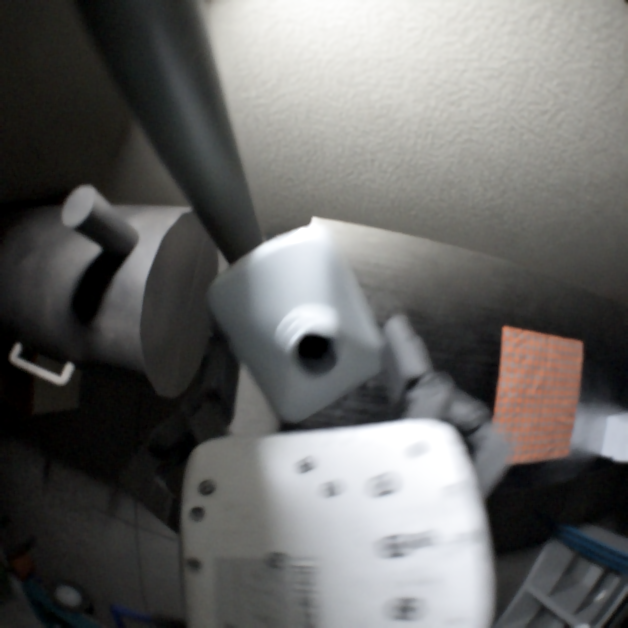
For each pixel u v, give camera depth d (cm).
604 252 87.1
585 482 134.8
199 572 6.2
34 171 89.3
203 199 28.8
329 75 53.1
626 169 43.0
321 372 13.6
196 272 63.4
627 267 88.3
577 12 14.0
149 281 43.4
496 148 62.3
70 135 70.7
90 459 130.0
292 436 10.2
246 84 57.7
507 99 45.4
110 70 11.6
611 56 17.5
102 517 123.9
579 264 105.7
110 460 131.0
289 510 7.8
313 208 118.0
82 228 31.3
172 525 8.5
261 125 73.0
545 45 26.7
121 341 43.4
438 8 29.7
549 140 51.1
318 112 65.9
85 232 32.4
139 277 42.1
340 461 9.2
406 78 49.7
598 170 50.6
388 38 40.2
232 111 67.7
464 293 60.4
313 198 110.2
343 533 7.2
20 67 32.0
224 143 23.0
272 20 38.9
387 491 8.2
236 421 138.4
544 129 48.6
